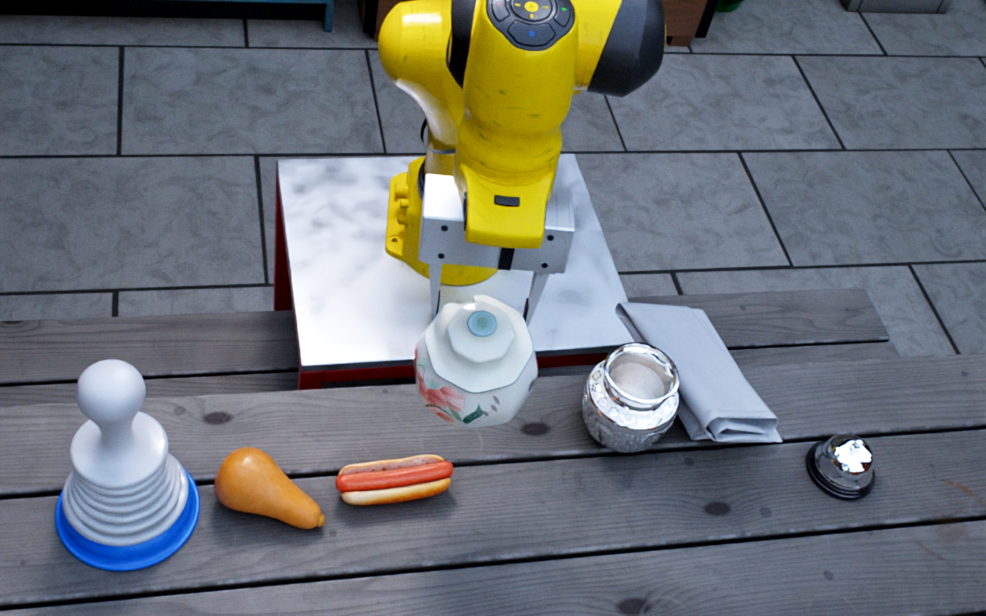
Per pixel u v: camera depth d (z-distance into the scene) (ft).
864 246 9.211
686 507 4.358
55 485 4.021
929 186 9.841
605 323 5.080
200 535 3.980
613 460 4.449
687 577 4.161
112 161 8.566
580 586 4.072
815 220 9.328
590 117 9.761
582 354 5.021
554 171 3.200
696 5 10.276
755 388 4.797
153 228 8.191
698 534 4.287
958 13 11.772
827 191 9.592
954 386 4.975
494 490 4.279
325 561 3.987
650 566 4.167
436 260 3.417
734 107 10.159
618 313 4.799
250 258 8.144
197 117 9.021
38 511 3.947
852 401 4.831
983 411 4.905
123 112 8.931
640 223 8.993
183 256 8.062
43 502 3.972
